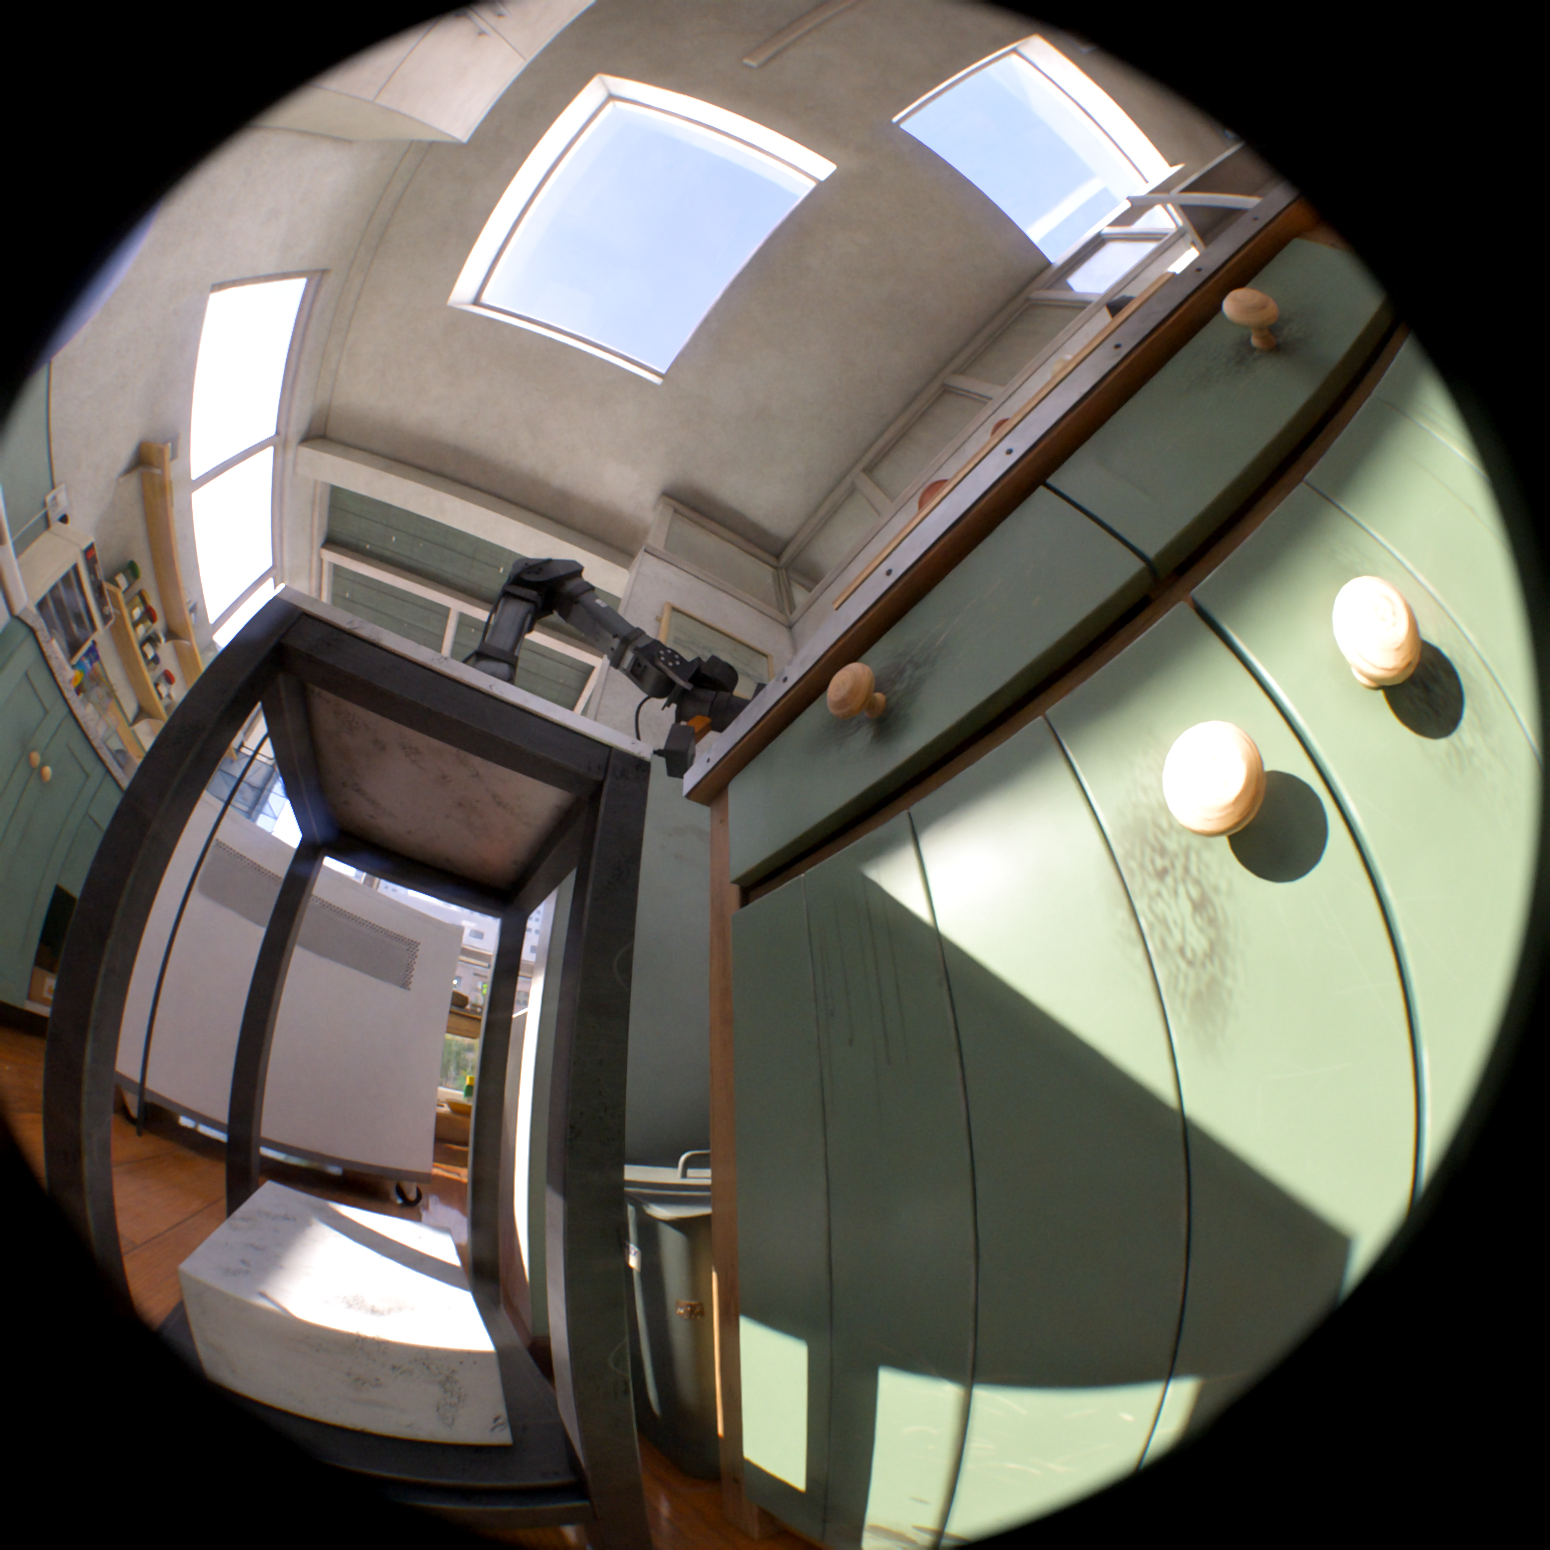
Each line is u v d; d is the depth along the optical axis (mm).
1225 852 95
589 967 233
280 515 1418
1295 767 75
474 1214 289
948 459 1186
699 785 468
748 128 535
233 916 655
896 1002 198
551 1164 172
